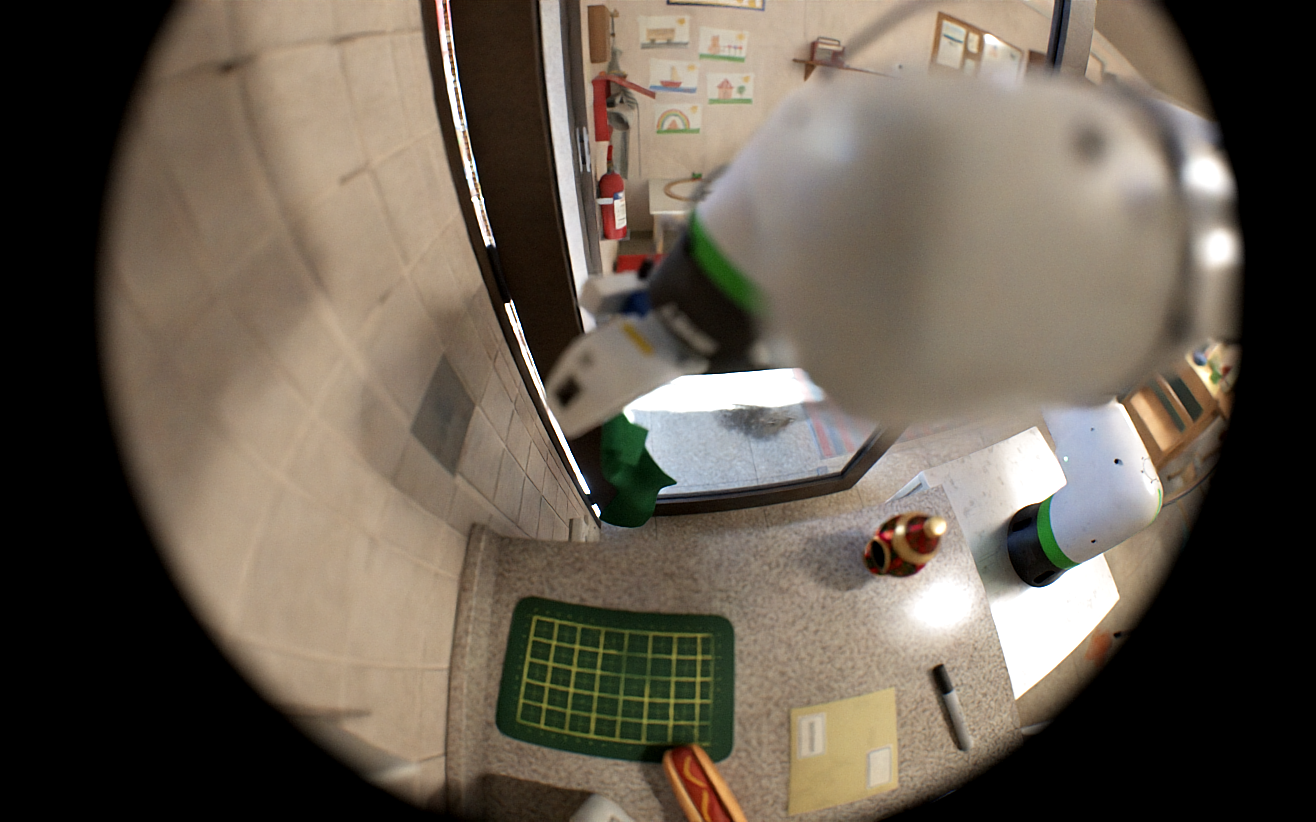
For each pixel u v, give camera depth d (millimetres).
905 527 271
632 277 313
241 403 97
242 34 72
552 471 664
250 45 80
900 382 53
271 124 113
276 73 106
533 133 366
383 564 173
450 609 232
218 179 84
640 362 230
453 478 311
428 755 95
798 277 62
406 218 267
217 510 63
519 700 197
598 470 869
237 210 100
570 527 722
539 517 547
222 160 84
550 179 402
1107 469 207
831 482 1091
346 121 177
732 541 360
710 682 228
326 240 172
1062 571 227
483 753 137
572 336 560
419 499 244
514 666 228
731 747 166
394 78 221
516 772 127
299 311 148
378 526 184
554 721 184
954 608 244
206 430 71
